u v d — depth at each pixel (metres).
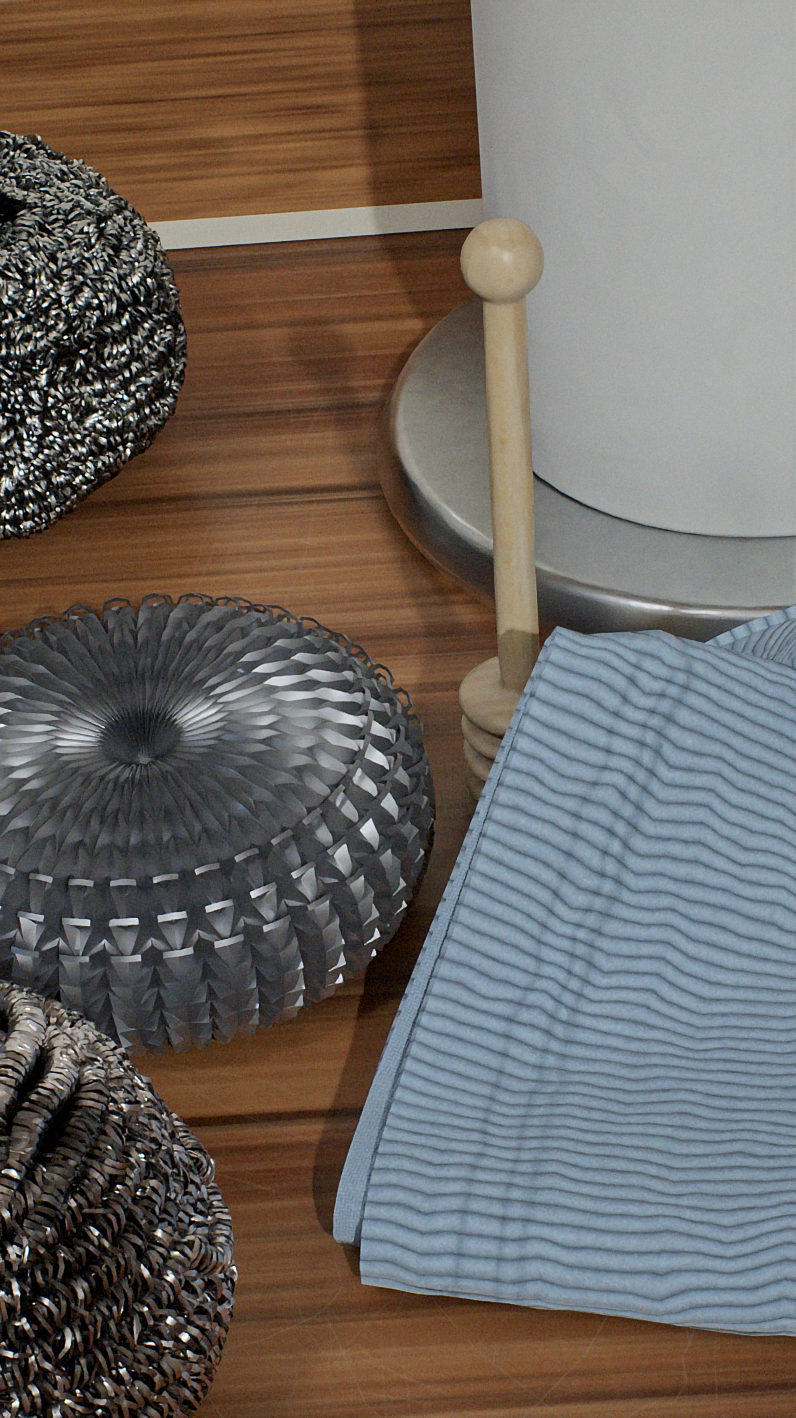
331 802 0.456
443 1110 0.435
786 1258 0.410
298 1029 0.471
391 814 0.463
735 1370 0.413
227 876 0.449
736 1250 0.412
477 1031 0.443
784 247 0.508
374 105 0.653
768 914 0.462
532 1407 0.411
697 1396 0.410
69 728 0.474
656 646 0.453
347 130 0.656
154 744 0.477
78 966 0.446
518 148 0.524
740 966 0.459
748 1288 0.409
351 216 0.667
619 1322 0.421
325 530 0.579
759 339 0.519
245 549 0.575
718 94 0.492
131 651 0.486
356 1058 0.465
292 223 0.668
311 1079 0.462
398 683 0.539
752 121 0.494
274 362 0.628
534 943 0.448
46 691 0.479
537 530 0.552
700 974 0.457
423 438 0.579
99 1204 0.377
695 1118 0.435
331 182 0.664
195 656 0.485
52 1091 0.384
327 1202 0.442
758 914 0.461
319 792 0.459
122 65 0.646
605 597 0.537
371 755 0.468
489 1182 0.422
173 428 0.611
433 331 0.611
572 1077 0.443
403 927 0.488
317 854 0.454
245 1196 0.444
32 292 0.554
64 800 0.457
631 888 0.454
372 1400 0.413
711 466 0.536
